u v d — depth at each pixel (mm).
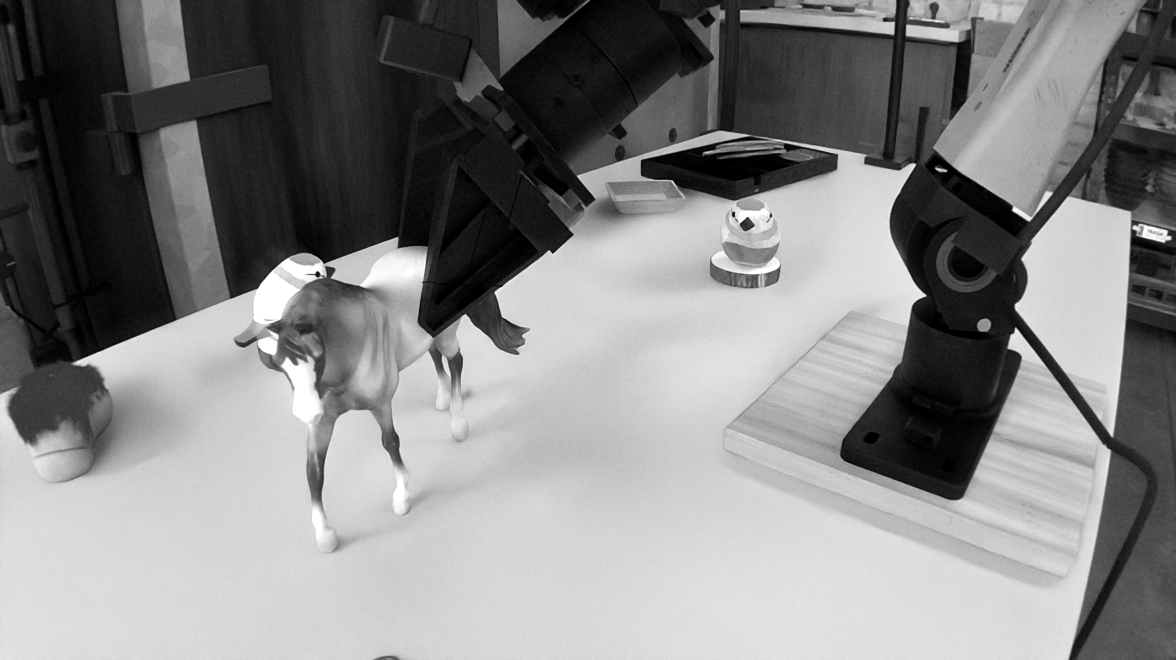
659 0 368
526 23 1080
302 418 293
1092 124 2448
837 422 443
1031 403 452
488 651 313
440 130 423
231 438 463
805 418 448
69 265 987
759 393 506
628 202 851
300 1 767
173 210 715
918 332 423
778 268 676
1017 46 348
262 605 333
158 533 376
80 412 416
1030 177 356
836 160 1049
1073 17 315
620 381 525
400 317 370
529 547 375
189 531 379
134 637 307
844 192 953
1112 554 1294
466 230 357
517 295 663
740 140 1141
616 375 533
